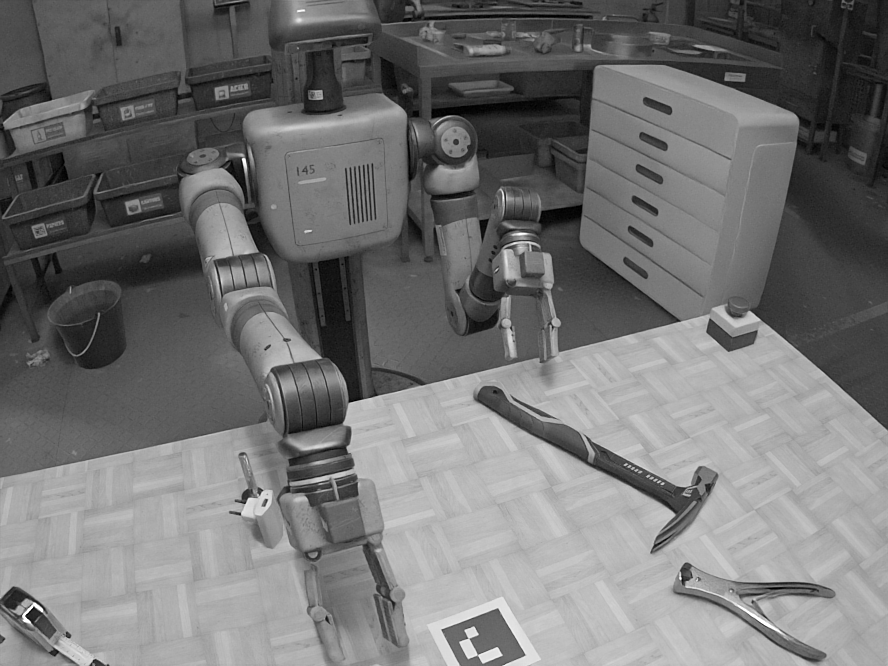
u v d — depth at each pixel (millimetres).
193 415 1963
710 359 1037
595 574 694
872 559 668
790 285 2689
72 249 3016
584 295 2585
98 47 3408
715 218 2090
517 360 2221
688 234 2242
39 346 2269
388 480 820
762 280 2363
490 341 2315
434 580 691
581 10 4356
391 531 750
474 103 4678
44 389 2041
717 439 876
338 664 596
